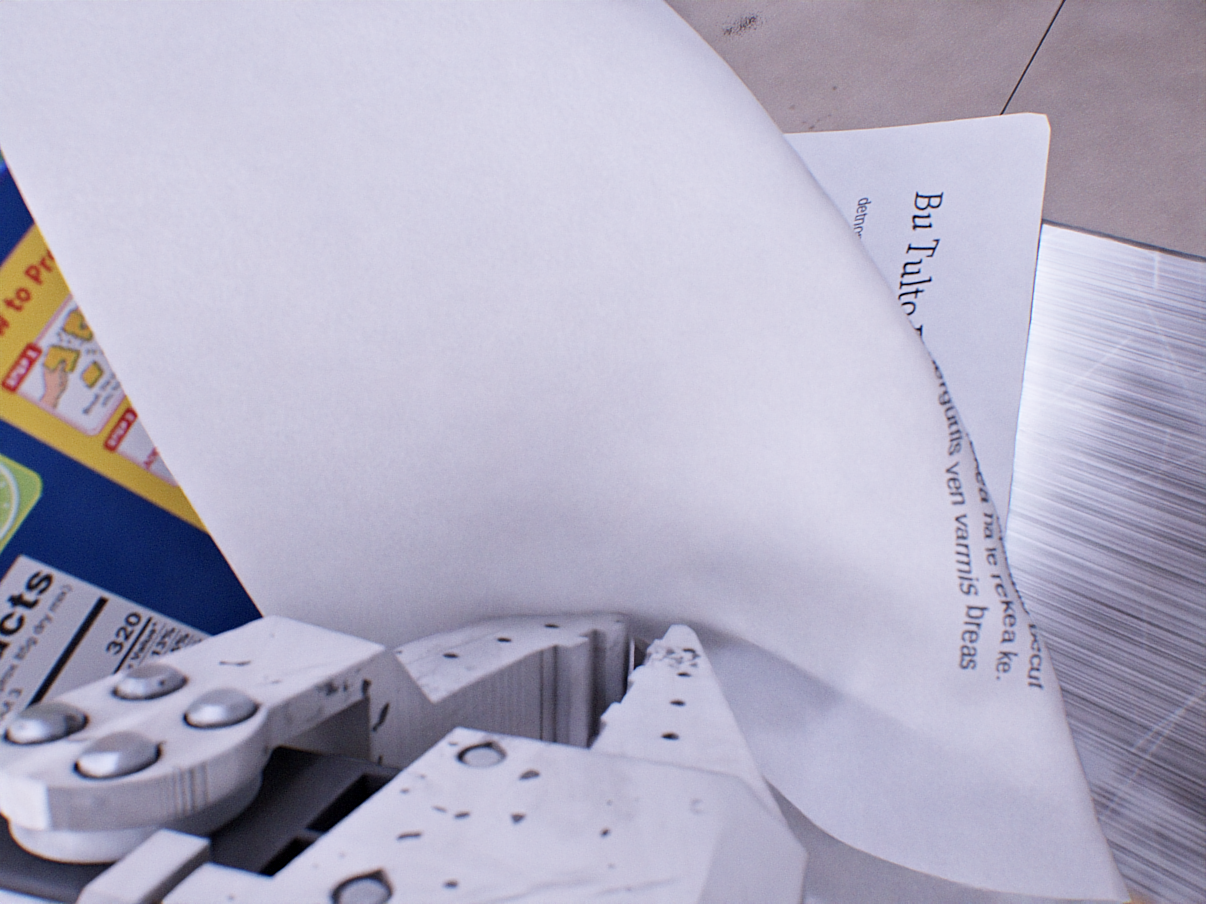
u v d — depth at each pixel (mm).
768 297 123
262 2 108
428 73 112
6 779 78
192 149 104
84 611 124
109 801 77
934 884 146
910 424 129
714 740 108
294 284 110
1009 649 131
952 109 1329
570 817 79
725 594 152
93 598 125
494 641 136
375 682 102
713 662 155
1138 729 161
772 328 125
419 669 123
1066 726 133
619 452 136
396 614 139
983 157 212
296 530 124
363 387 118
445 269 115
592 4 123
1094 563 174
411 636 142
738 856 77
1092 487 179
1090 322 193
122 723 86
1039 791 130
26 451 111
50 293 108
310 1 110
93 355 115
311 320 112
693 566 150
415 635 142
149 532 129
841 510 131
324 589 131
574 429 132
